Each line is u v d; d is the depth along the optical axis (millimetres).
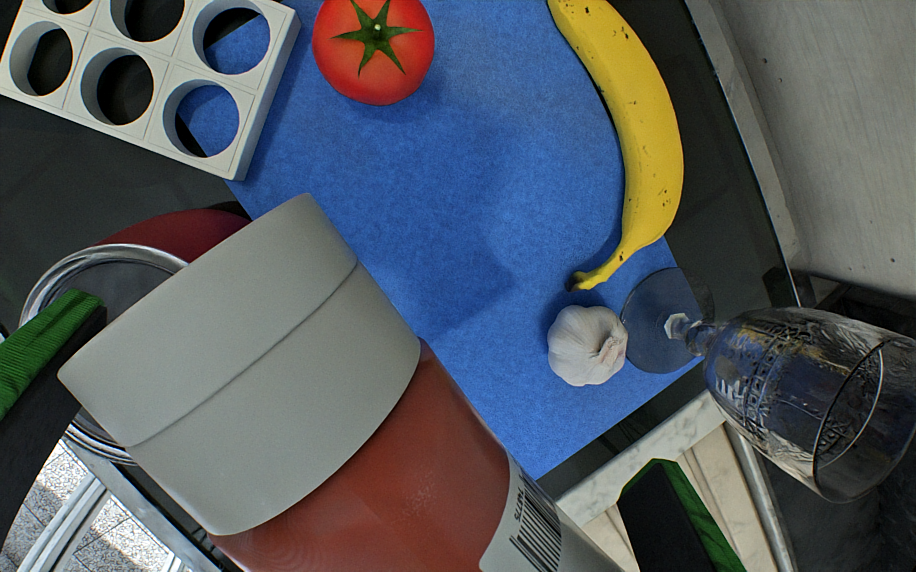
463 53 254
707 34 283
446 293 280
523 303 291
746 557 439
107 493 724
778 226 323
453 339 287
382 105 229
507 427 307
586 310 275
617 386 319
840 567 454
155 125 211
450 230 272
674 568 66
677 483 73
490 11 252
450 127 261
